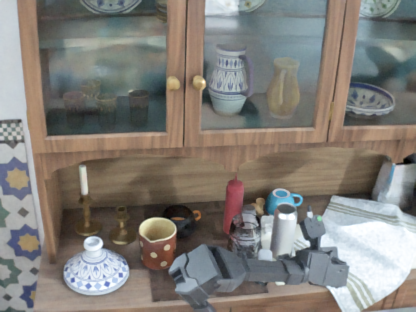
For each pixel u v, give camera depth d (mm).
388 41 1269
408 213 1747
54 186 1508
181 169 1691
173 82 1188
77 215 1667
